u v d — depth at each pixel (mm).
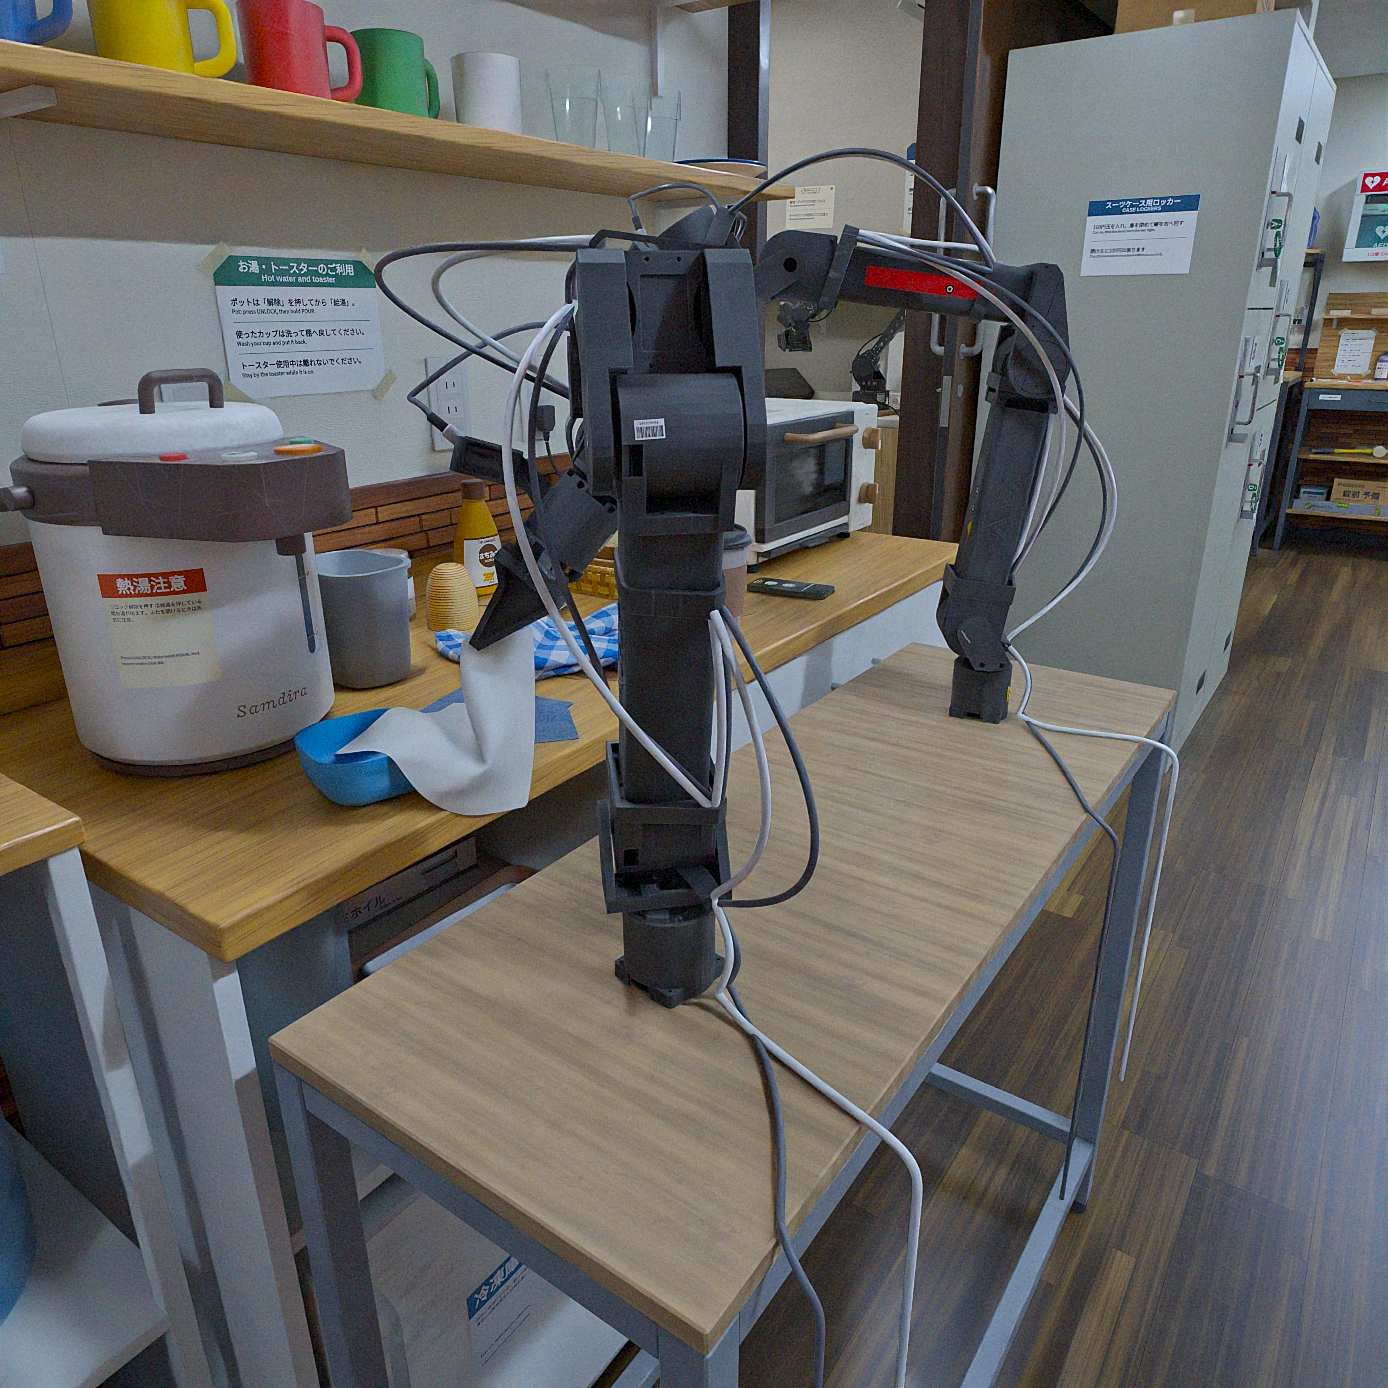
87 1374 741
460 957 692
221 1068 693
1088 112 2398
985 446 1005
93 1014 688
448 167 1217
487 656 779
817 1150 530
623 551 522
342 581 957
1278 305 2761
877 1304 1294
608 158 1232
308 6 945
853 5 3593
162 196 1008
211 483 690
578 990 657
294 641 834
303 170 1124
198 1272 853
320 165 1139
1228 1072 1681
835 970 675
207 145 1034
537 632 1060
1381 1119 1581
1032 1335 1253
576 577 764
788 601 1300
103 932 748
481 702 770
